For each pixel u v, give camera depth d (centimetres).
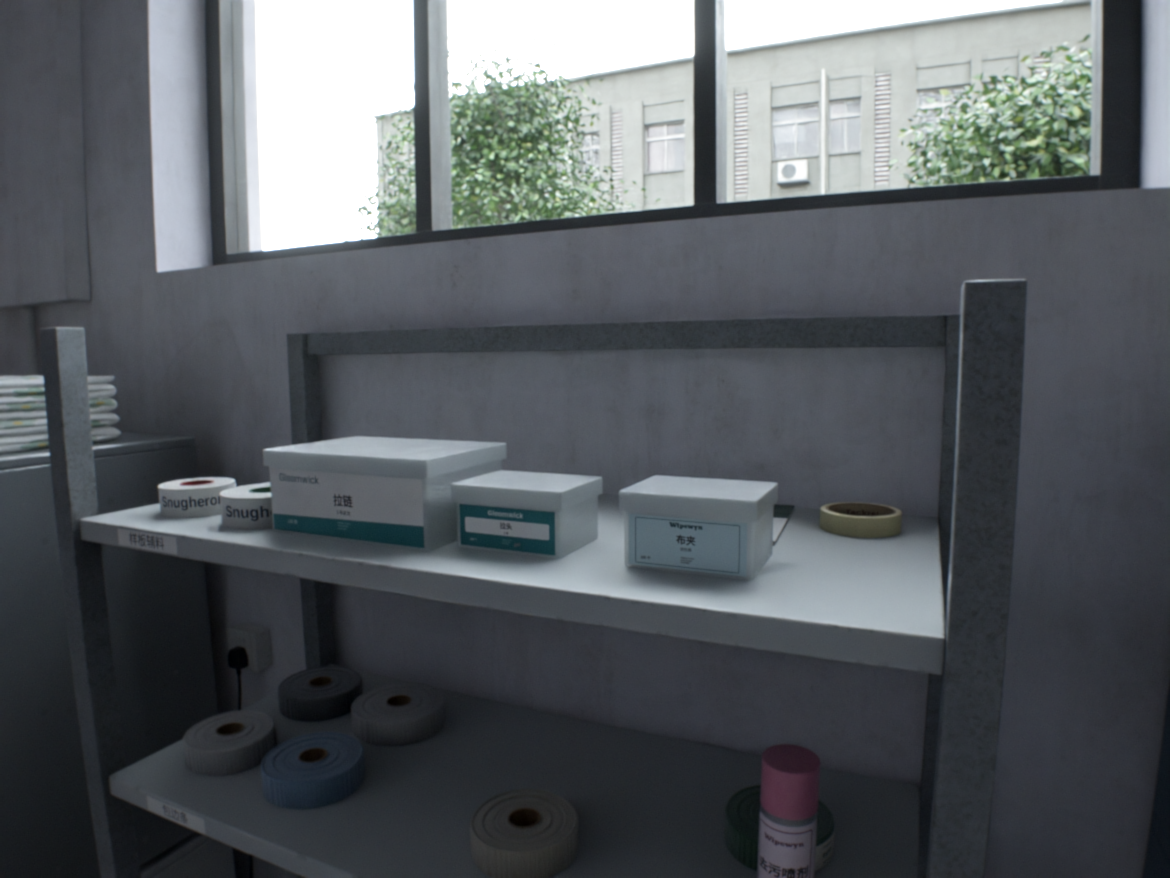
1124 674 90.5
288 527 89.2
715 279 107.5
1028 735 96.0
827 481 103.9
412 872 83.7
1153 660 89.0
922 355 97.0
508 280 121.8
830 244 100.4
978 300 49.9
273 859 88.6
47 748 122.7
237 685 161.0
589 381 117.6
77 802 127.5
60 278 164.0
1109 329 87.6
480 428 127.0
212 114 166.3
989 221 92.0
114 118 159.6
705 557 70.6
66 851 125.5
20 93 164.7
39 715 121.5
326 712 120.2
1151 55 89.9
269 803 96.9
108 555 132.7
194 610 149.8
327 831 91.1
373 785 101.6
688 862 85.2
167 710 144.4
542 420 121.9
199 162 166.1
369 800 98.0
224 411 153.3
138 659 138.5
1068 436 90.8
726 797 98.3
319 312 139.5
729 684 113.1
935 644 54.3
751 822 86.4
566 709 125.8
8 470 116.5
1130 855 91.9
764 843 73.1
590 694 123.5
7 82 166.7
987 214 92.0
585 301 116.5
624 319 114.1
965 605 52.3
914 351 97.4
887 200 109.8
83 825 128.5
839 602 62.6
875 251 98.1
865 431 101.1
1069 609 92.6
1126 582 89.5
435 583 73.2
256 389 148.7
